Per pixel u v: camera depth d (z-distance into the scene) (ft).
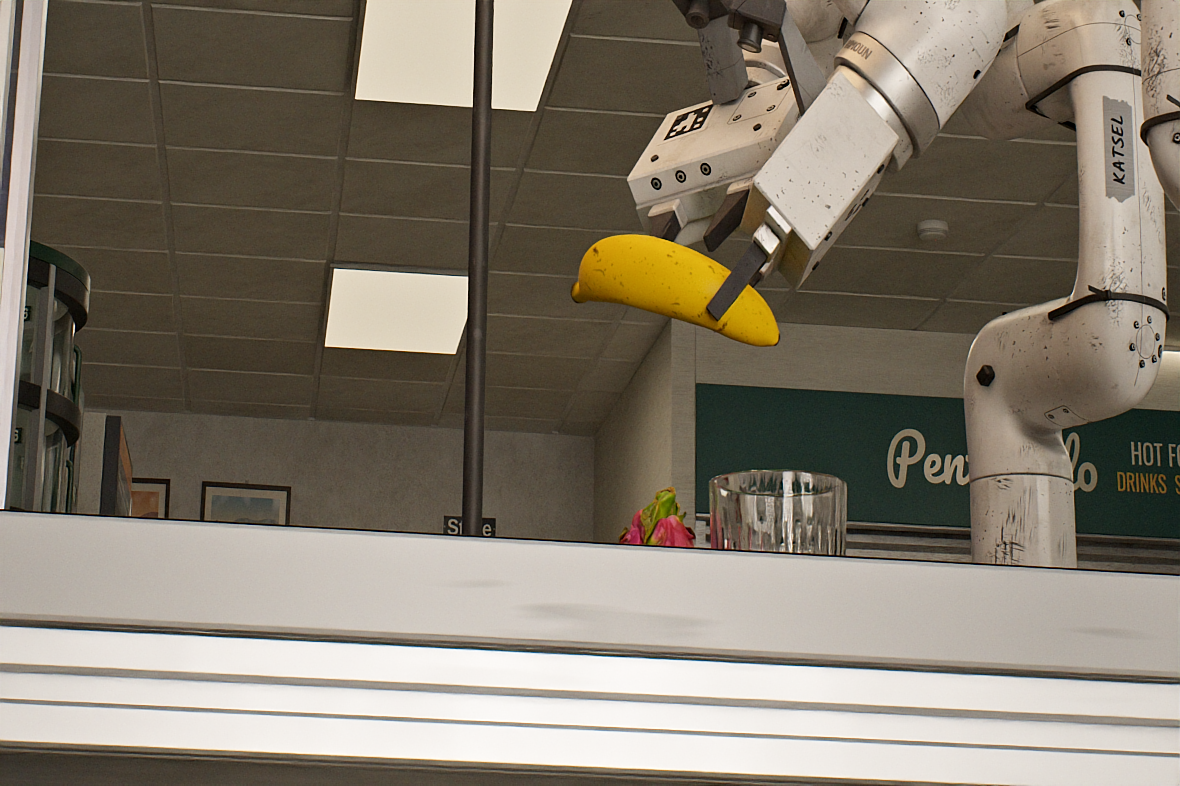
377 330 32.200
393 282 29.977
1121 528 31.121
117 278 30.477
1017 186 25.909
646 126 24.500
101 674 2.876
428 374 34.716
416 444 37.874
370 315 31.490
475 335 6.918
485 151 7.067
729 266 29.099
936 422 31.232
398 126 24.744
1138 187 5.876
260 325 32.432
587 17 21.813
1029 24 6.161
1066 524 5.945
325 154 25.653
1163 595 3.013
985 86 6.260
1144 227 5.855
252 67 23.284
